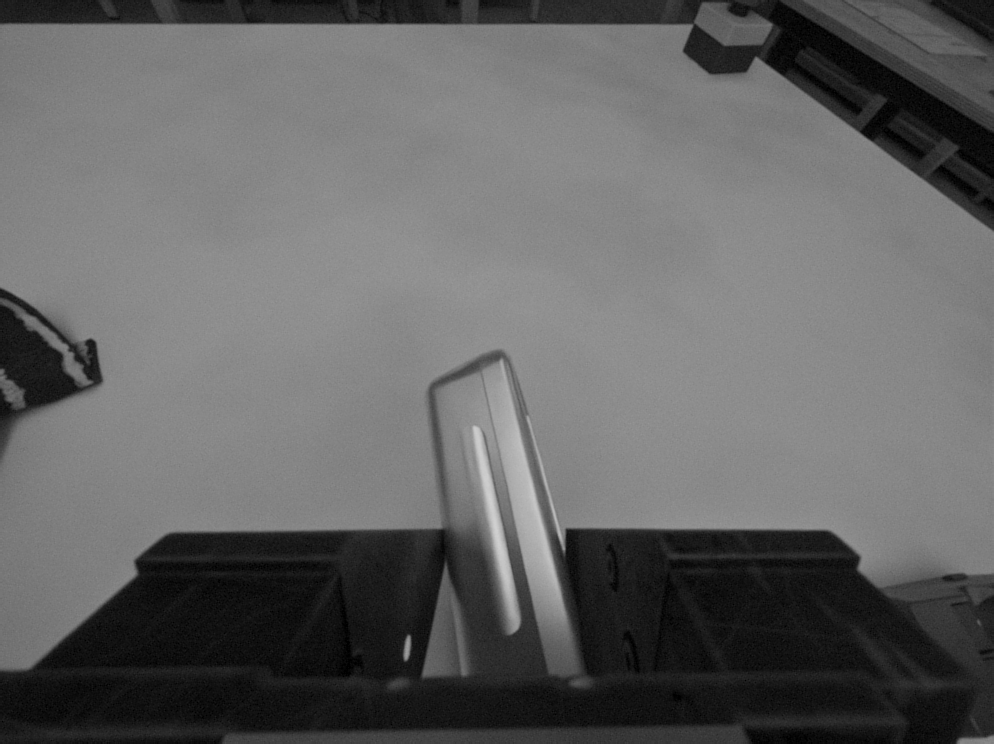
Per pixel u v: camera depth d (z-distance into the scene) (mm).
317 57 408
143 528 175
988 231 409
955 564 217
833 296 321
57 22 1763
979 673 158
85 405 199
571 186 351
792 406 258
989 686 156
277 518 184
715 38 502
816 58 2545
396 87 399
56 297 228
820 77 2519
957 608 171
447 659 166
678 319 285
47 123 302
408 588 83
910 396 276
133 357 215
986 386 292
